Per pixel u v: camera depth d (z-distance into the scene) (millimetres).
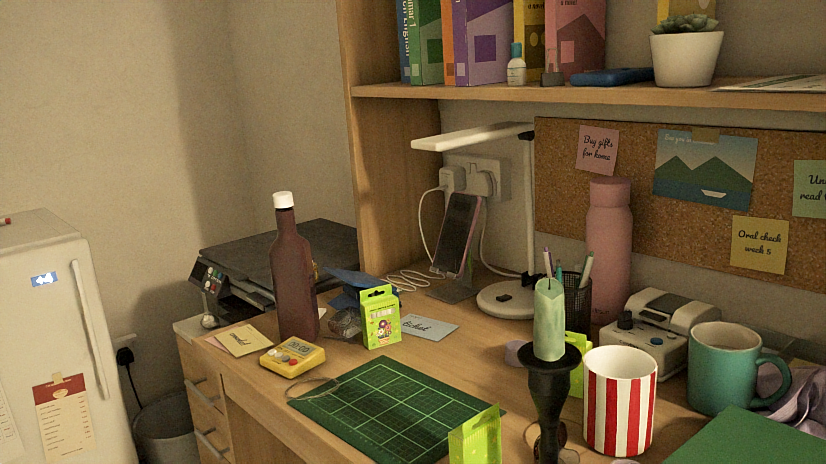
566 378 562
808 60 784
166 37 1869
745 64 843
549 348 555
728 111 875
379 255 1288
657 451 699
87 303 1353
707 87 715
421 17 1030
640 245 1030
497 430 658
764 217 869
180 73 1916
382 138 1238
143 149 1884
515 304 1068
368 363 936
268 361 935
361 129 1201
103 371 1401
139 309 1963
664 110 946
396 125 1256
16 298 1296
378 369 917
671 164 954
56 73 1694
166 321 2029
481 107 1228
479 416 633
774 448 624
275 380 910
